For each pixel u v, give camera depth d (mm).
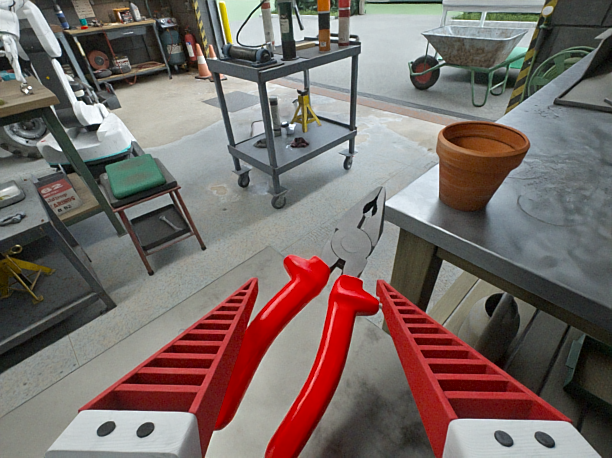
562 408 777
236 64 1467
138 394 97
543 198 458
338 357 157
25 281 1318
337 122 2159
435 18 8365
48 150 2053
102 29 3959
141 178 1357
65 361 1222
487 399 95
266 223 1829
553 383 823
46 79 1898
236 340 135
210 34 4731
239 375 150
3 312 1269
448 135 446
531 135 622
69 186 1613
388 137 2652
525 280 365
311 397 147
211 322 137
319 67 4819
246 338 160
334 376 153
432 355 119
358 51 1744
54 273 1428
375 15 9814
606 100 716
